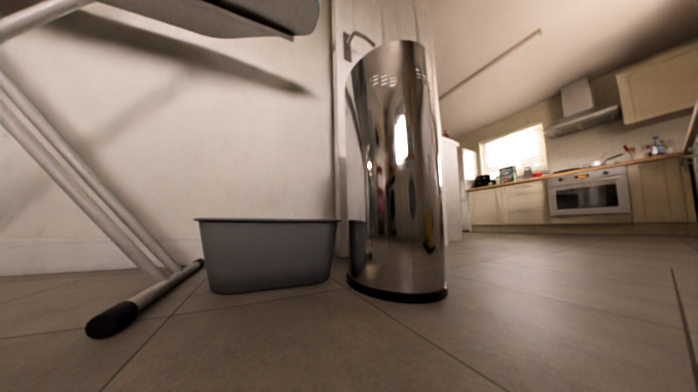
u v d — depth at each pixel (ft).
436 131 0.989
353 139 1.120
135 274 1.370
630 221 5.509
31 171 1.345
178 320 0.696
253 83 2.160
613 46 5.602
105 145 1.555
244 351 0.526
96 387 0.382
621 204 5.620
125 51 1.644
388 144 0.938
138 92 1.677
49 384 0.381
